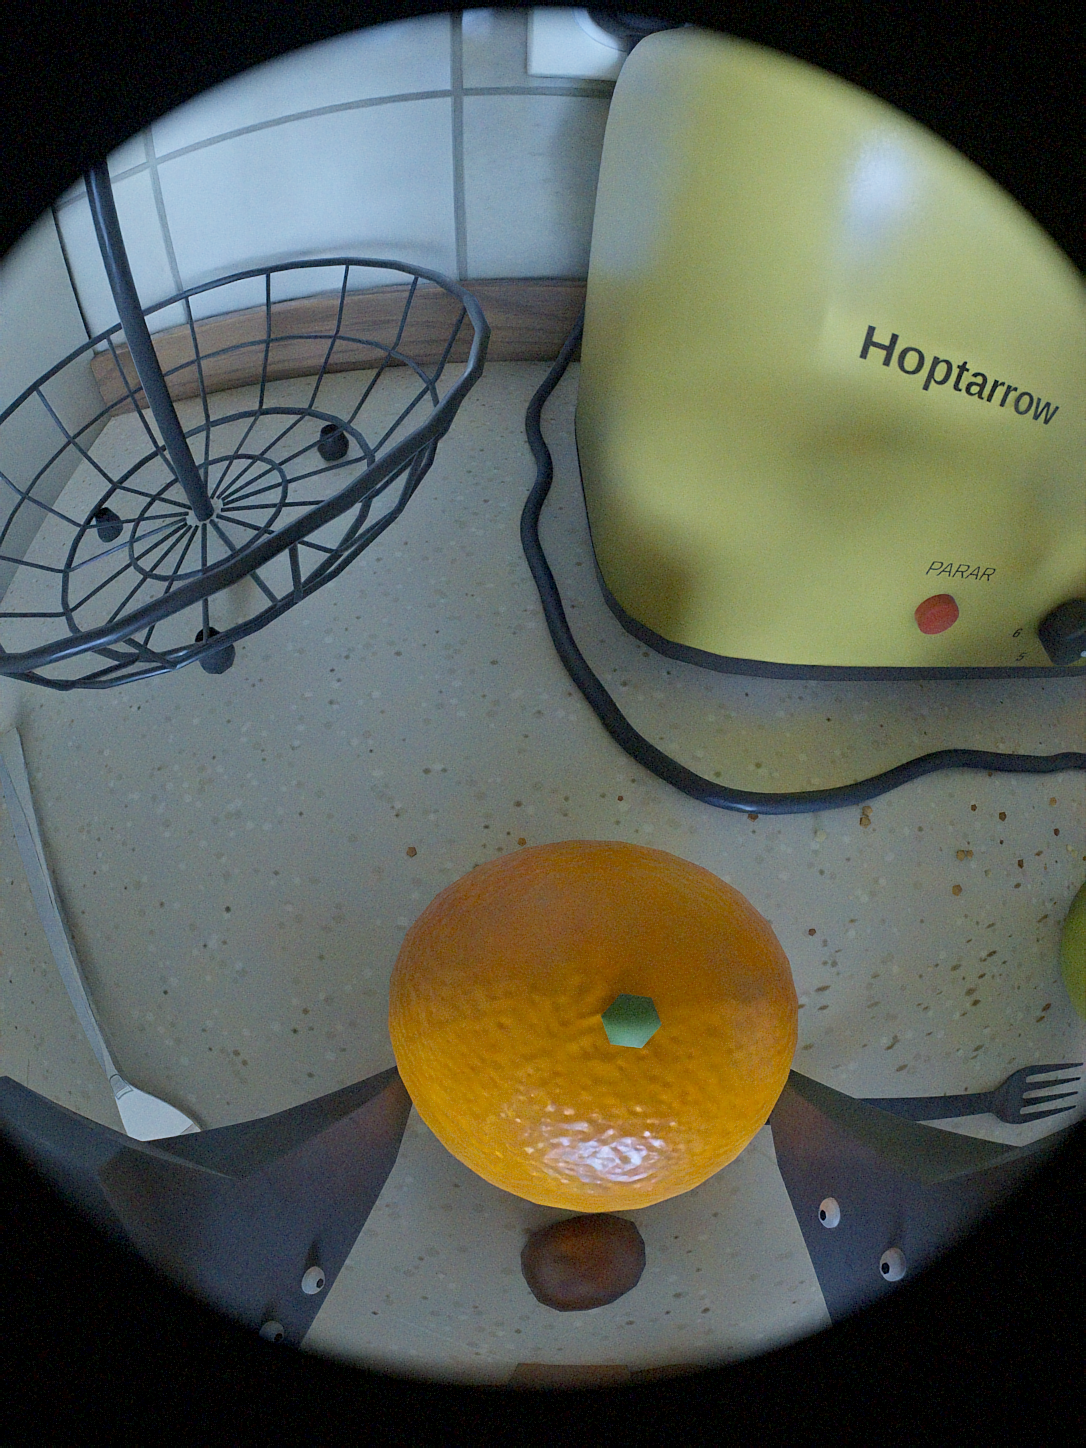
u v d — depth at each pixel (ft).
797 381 0.328
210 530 0.727
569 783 0.561
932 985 0.452
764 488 0.405
